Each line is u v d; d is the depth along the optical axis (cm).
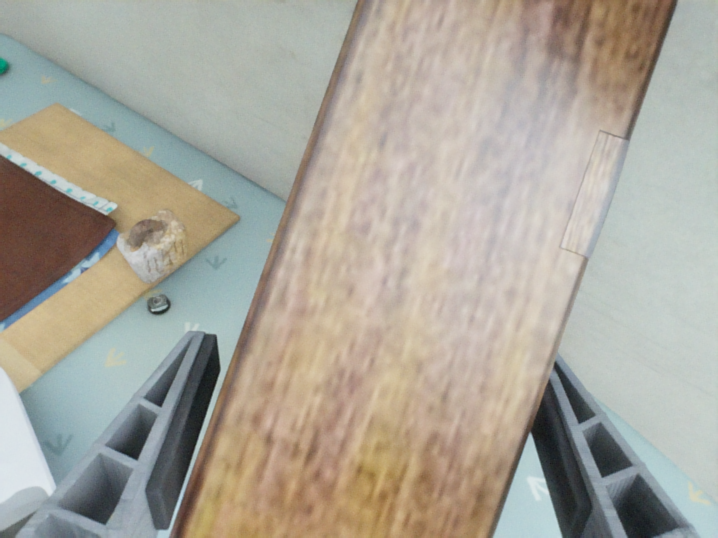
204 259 39.5
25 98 49.3
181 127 52.4
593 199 8.3
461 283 8.3
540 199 8.3
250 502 8.1
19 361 33.4
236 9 38.6
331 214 8.1
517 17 8.3
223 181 44.5
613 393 39.7
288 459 8.1
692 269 30.1
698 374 34.2
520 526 29.7
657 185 28.4
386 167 8.2
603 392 40.3
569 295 8.4
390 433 8.2
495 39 8.3
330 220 8.1
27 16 57.0
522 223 8.3
